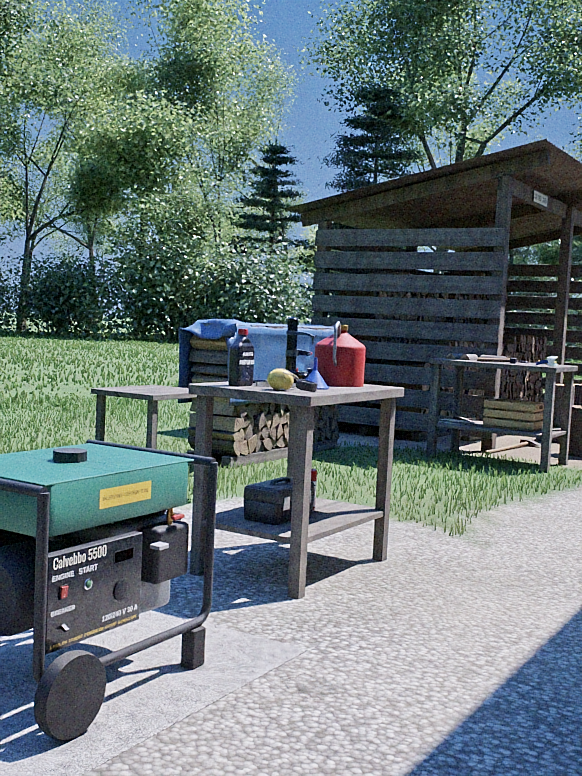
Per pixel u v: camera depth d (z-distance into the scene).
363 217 9.201
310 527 3.574
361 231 8.216
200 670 2.650
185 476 2.651
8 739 2.170
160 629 2.977
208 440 3.598
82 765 2.064
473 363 6.947
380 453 3.960
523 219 10.361
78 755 2.109
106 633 2.915
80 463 2.504
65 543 2.487
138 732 2.240
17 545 2.400
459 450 7.497
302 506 3.354
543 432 6.705
